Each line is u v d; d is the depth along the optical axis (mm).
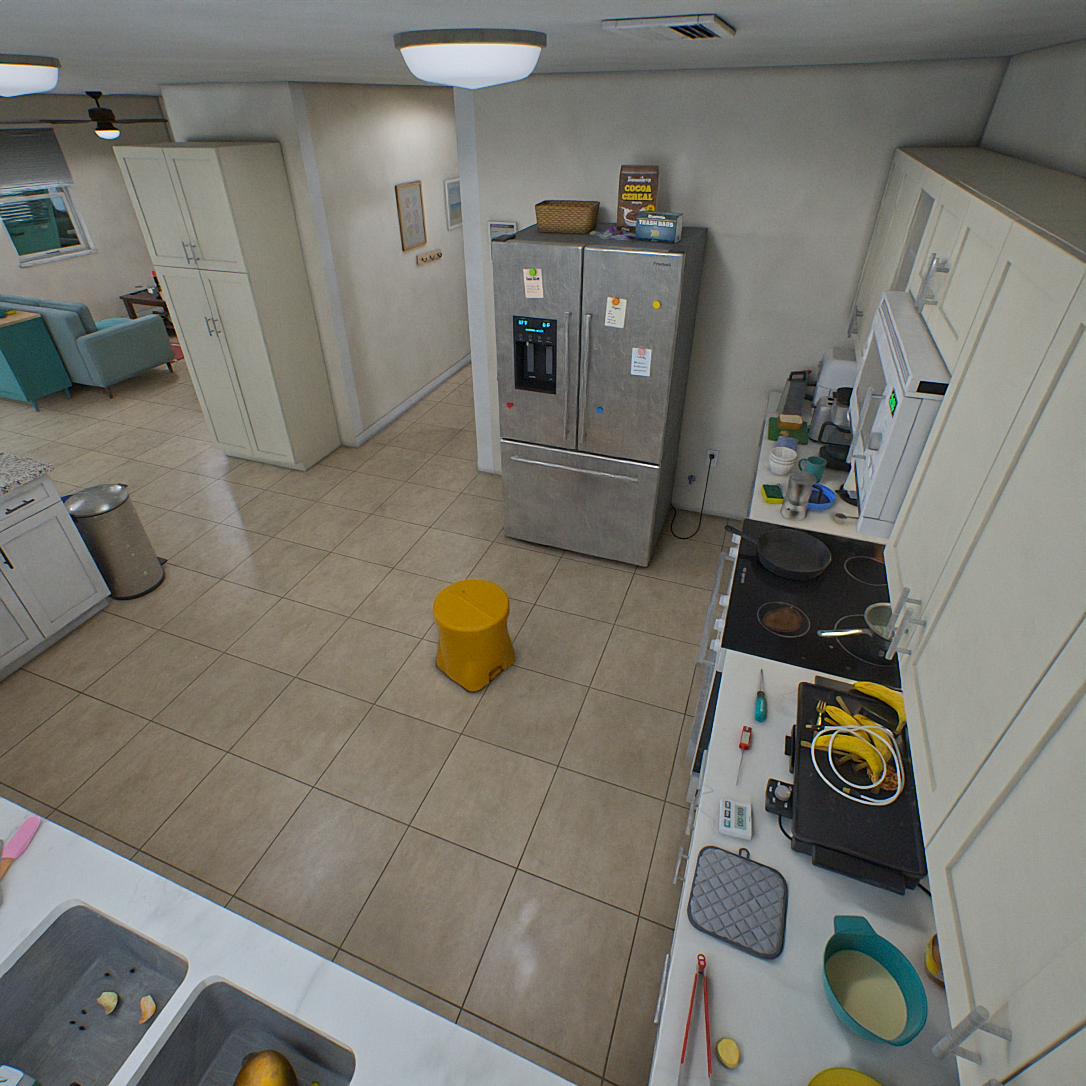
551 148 3304
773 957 1200
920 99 2667
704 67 2793
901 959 1120
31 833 1423
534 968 1980
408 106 4746
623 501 3400
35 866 1374
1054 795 654
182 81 3565
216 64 2174
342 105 4083
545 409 3272
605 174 3276
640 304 2798
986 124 2634
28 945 1266
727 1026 1119
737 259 3262
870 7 1041
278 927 2089
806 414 3287
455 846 2315
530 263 2883
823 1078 1044
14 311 5529
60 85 4189
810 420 3225
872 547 2312
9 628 2931
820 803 1411
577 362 3065
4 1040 1256
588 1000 1907
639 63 2429
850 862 1296
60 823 2405
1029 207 1222
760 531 2407
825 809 1399
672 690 2919
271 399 4321
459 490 4442
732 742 1618
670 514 4153
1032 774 702
